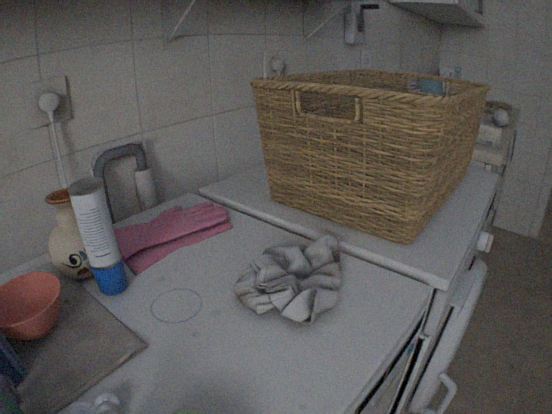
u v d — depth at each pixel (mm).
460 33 1948
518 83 1808
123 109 652
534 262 1800
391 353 368
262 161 1023
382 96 455
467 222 612
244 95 896
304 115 565
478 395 1061
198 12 709
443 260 506
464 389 1102
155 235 575
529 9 1559
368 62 1336
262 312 410
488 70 1919
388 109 463
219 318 415
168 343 374
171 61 702
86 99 583
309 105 792
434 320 496
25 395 275
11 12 414
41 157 544
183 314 421
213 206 679
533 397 981
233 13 783
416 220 532
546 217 2324
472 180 811
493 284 1666
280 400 304
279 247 497
